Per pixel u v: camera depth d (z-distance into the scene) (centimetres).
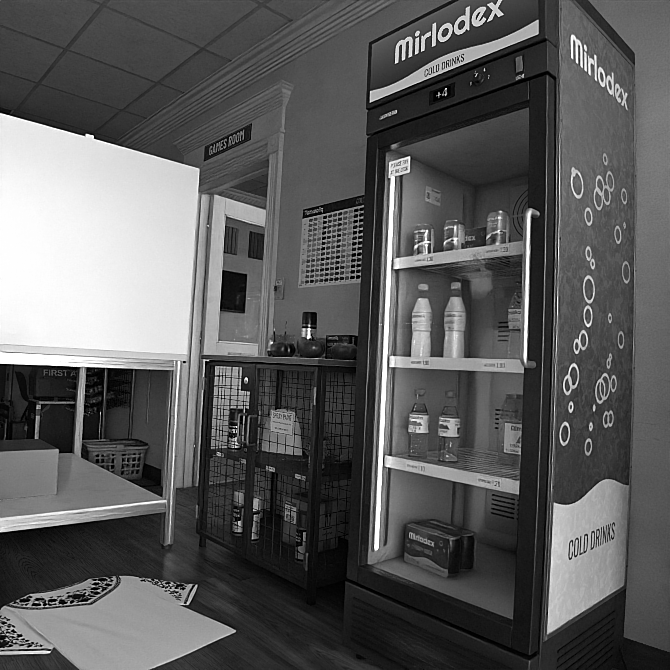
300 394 290.7
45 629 173.8
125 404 452.2
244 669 160.3
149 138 450.2
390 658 156.6
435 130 159.7
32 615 182.9
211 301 402.1
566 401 138.4
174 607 197.5
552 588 133.7
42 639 167.3
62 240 229.8
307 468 231.7
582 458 144.7
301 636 182.7
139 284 251.8
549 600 132.7
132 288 249.7
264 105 327.6
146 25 309.5
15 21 306.9
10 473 243.1
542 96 135.3
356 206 270.1
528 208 136.3
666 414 164.7
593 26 154.2
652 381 168.4
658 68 172.5
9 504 234.1
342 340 248.6
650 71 174.3
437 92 159.2
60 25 310.7
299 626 189.9
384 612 159.1
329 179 286.5
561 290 137.0
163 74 365.5
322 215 288.1
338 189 280.8
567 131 140.9
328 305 279.9
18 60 350.3
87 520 236.6
